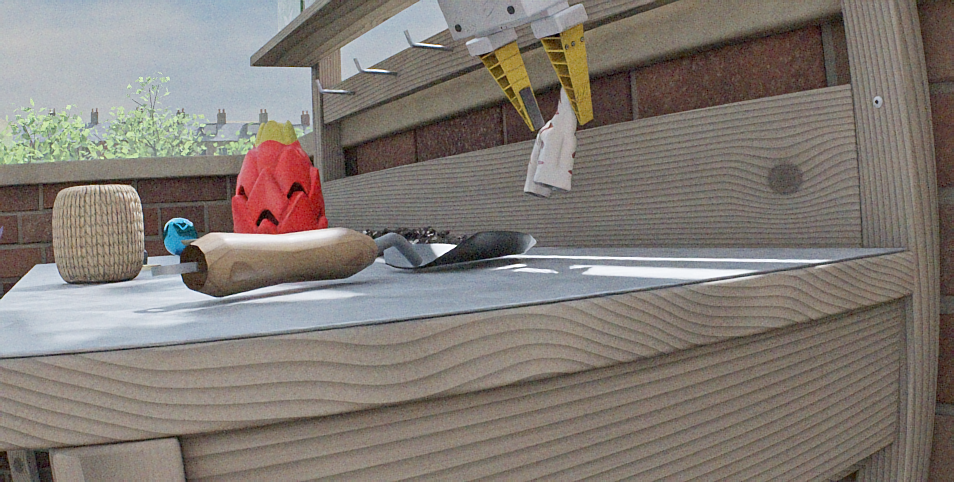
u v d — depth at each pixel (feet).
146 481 0.710
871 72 1.518
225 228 6.017
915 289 1.462
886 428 1.470
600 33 2.476
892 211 1.502
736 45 2.082
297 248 1.280
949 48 1.499
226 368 0.759
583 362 0.990
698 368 1.150
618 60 2.413
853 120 1.577
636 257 1.746
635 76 2.477
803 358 1.294
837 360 1.353
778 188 1.776
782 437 1.266
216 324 0.860
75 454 0.673
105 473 0.688
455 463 0.934
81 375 0.681
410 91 3.486
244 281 1.170
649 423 1.098
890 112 1.486
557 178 1.744
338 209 4.220
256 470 0.807
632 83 2.491
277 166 2.076
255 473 0.806
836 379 1.353
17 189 5.137
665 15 2.217
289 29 3.663
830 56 1.827
